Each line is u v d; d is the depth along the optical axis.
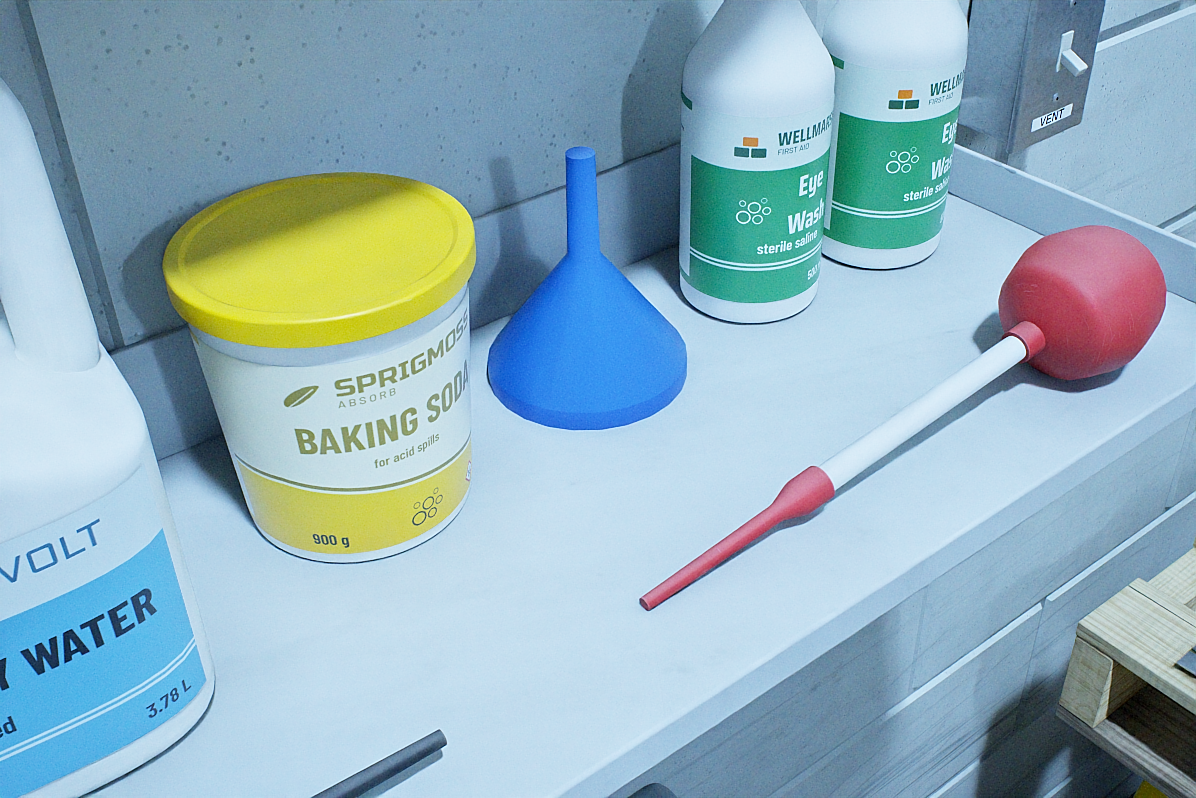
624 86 0.664
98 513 0.390
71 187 0.516
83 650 0.407
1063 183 0.976
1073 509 1.264
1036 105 0.809
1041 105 0.813
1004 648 1.314
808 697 1.098
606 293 0.596
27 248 0.391
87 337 0.418
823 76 0.605
